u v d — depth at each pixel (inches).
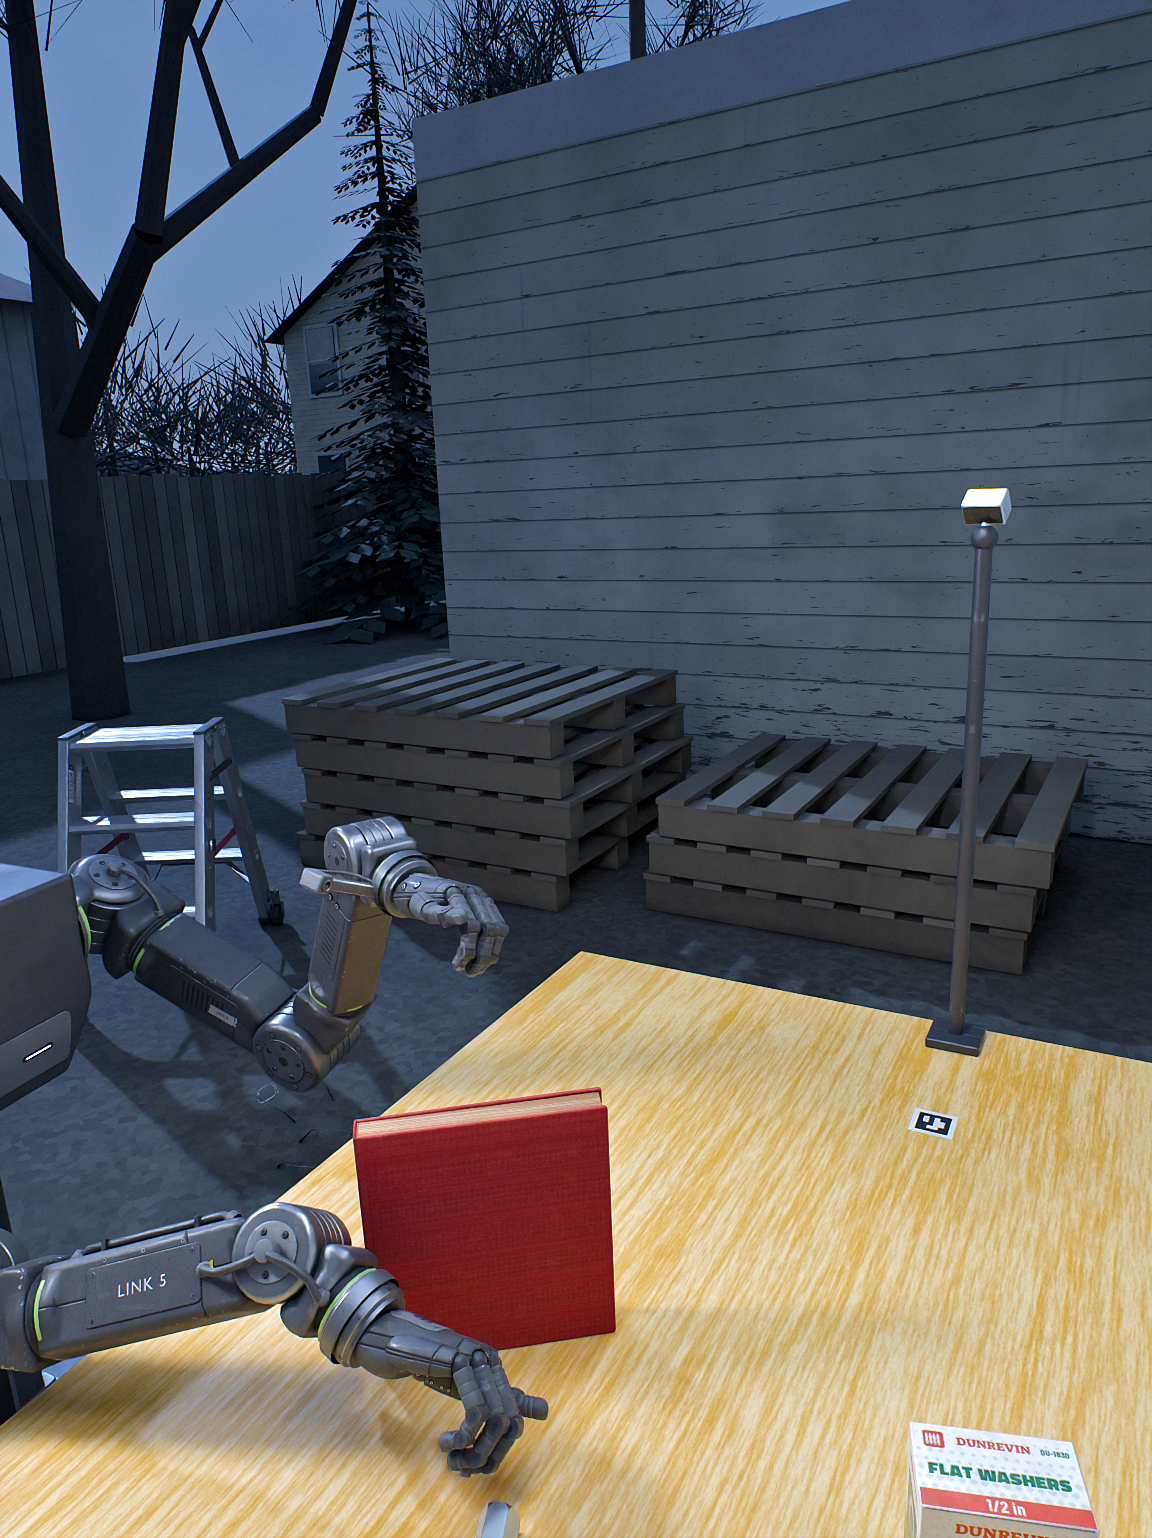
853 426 163.63
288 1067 46.51
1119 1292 34.20
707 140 164.26
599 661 196.92
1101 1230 37.02
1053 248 144.54
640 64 166.60
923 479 160.33
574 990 56.61
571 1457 29.27
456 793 145.20
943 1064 47.89
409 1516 27.78
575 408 186.82
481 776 142.55
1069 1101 44.65
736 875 133.13
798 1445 29.31
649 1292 35.15
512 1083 47.97
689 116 164.75
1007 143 144.27
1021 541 155.53
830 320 161.54
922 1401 30.52
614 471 185.97
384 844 39.86
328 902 42.76
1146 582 148.65
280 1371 32.62
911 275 154.32
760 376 169.00
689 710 189.92
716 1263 36.32
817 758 160.99
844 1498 27.72
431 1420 30.65
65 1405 31.72
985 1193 39.20
